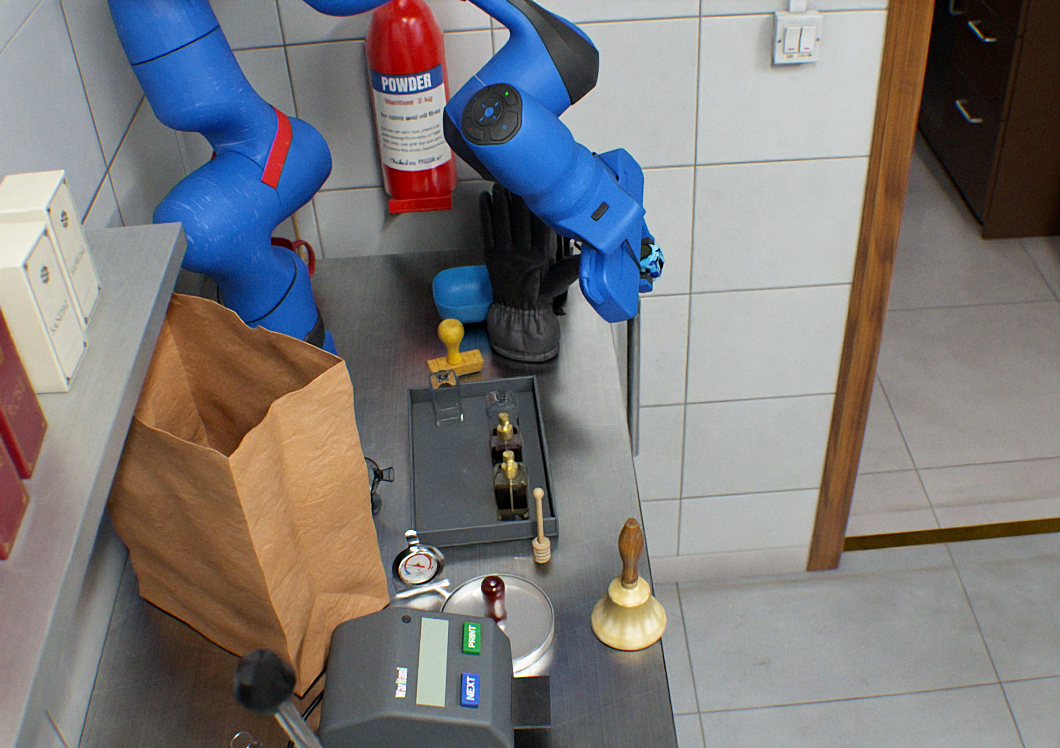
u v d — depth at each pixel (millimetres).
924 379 2883
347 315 1719
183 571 1182
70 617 694
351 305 1738
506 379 1540
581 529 1367
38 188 836
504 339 1597
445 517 1388
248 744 1159
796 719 2152
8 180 849
